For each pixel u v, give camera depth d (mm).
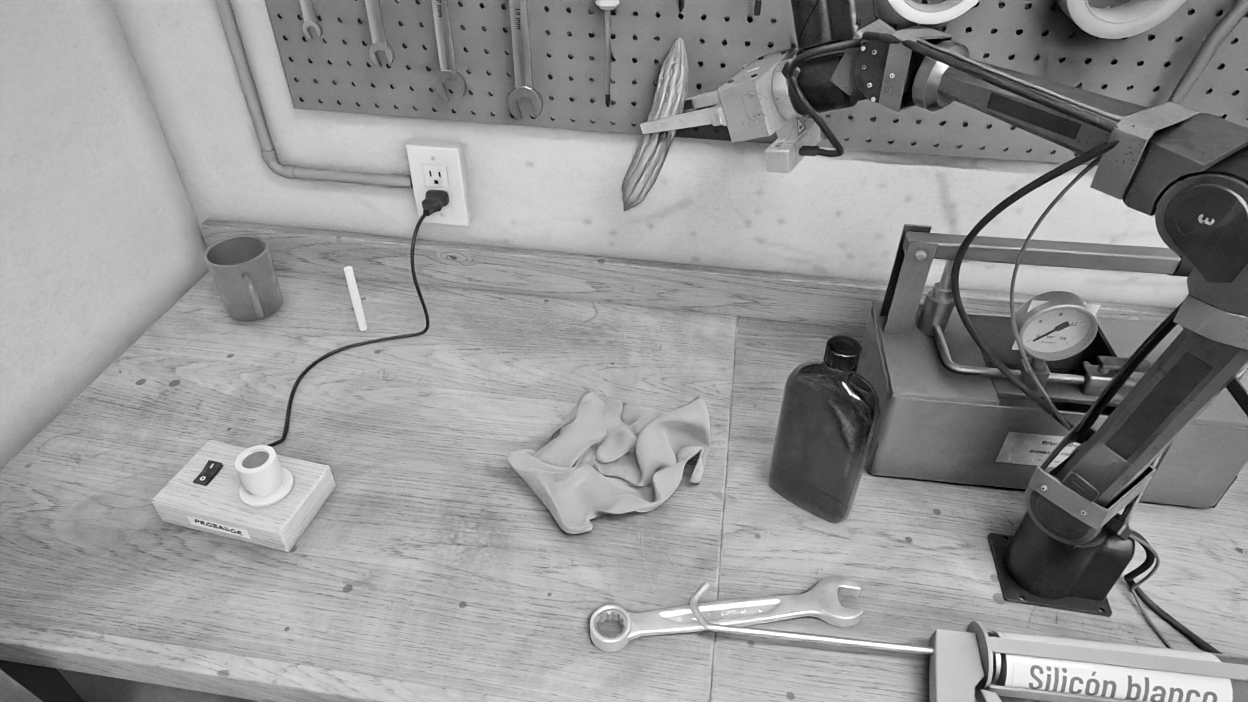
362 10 919
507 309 1109
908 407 792
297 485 809
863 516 823
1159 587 760
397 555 783
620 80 920
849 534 805
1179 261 768
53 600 744
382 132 1032
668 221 1045
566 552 786
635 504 797
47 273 929
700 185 1005
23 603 742
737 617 718
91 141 972
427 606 738
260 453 788
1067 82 843
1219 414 760
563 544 794
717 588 757
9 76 858
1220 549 795
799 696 672
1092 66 829
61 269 948
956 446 817
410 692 674
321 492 823
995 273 1015
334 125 1038
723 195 1008
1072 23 807
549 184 1040
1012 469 827
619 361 1020
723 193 1007
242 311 1068
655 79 912
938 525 815
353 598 745
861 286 1035
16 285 891
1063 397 778
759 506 833
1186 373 563
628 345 1046
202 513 782
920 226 806
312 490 806
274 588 753
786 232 1027
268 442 904
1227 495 850
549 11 884
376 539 798
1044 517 689
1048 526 688
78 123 951
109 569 770
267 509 784
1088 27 758
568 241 1091
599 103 942
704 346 1045
